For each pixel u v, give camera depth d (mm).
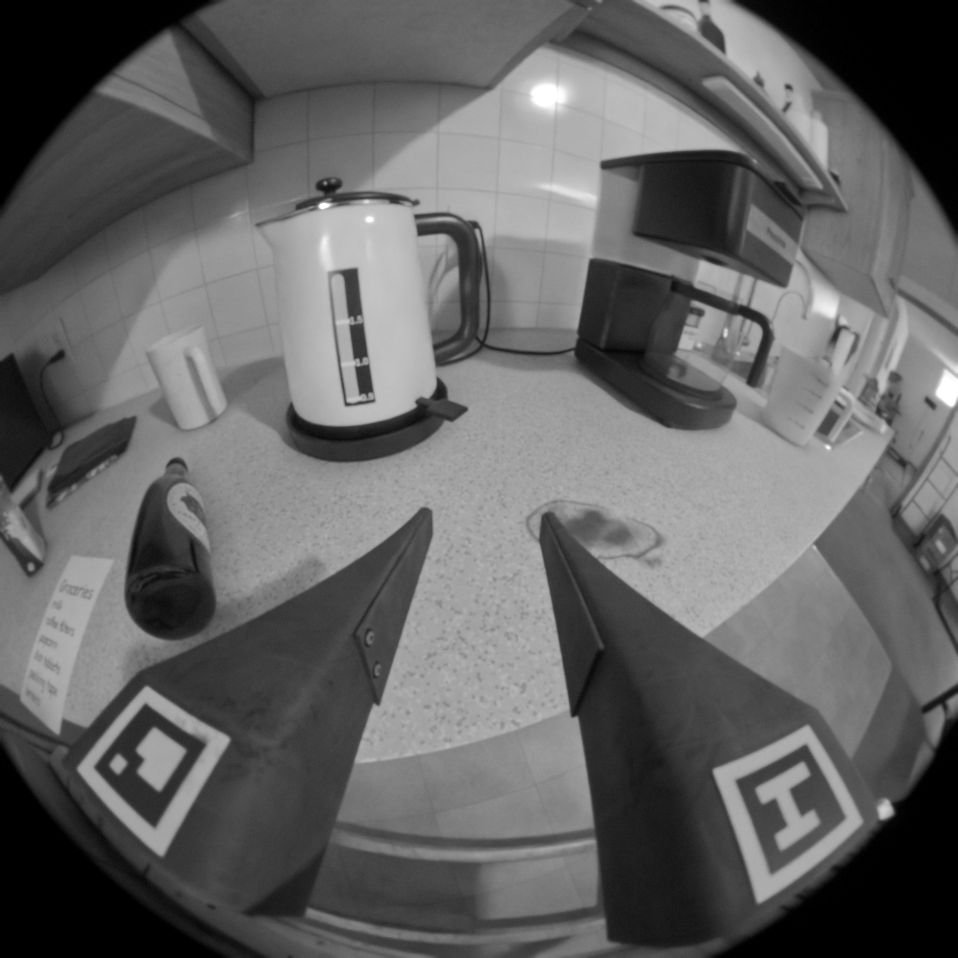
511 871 409
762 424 386
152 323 360
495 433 313
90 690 77
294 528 212
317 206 153
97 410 386
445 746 116
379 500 238
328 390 238
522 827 522
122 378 386
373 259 191
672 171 195
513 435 311
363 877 363
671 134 339
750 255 189
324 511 226
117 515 197
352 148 309
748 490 260
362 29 97
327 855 399
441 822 534
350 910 258
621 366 386
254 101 185
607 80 256
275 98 195
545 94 286
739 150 341
